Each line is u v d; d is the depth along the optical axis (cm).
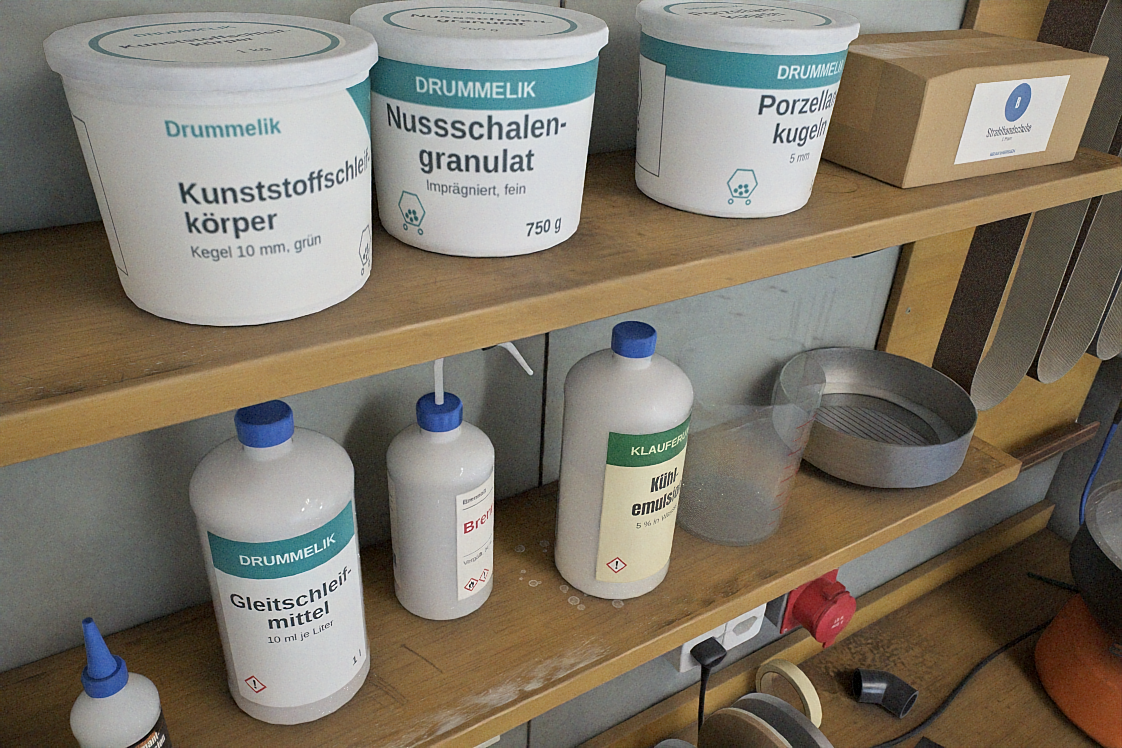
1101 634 114.7
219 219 35.7
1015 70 61.1
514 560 70.2
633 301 46.7
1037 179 65.0
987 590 136.5
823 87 51.1
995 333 109.7
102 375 34.7
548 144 44.5
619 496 61.6
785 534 74.7
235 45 37.1
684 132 52.2
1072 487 145.5
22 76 44.2
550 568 69.7
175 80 32.3
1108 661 110.9
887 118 60.8
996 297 88.1
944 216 59.0
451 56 40.6
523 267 46.1
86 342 36.9
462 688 59.1
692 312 79.6
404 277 44.3
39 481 54.2
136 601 61.9
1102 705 109.8
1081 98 66.5
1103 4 74.3
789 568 71.0
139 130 33.7
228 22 41.8
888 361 91.7
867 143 62.8
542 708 59.9
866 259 90.4
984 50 65.2
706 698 111.3
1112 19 82.2
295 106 34.8
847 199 58.7
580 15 48.1
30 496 54.3
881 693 114.2
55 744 54.0
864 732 112.5
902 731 112.9
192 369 35.5
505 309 42.3
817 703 106.7
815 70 49.9
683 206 54.6
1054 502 148.9
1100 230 100.2
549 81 42.6
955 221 60.0
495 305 42.0
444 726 56.5
